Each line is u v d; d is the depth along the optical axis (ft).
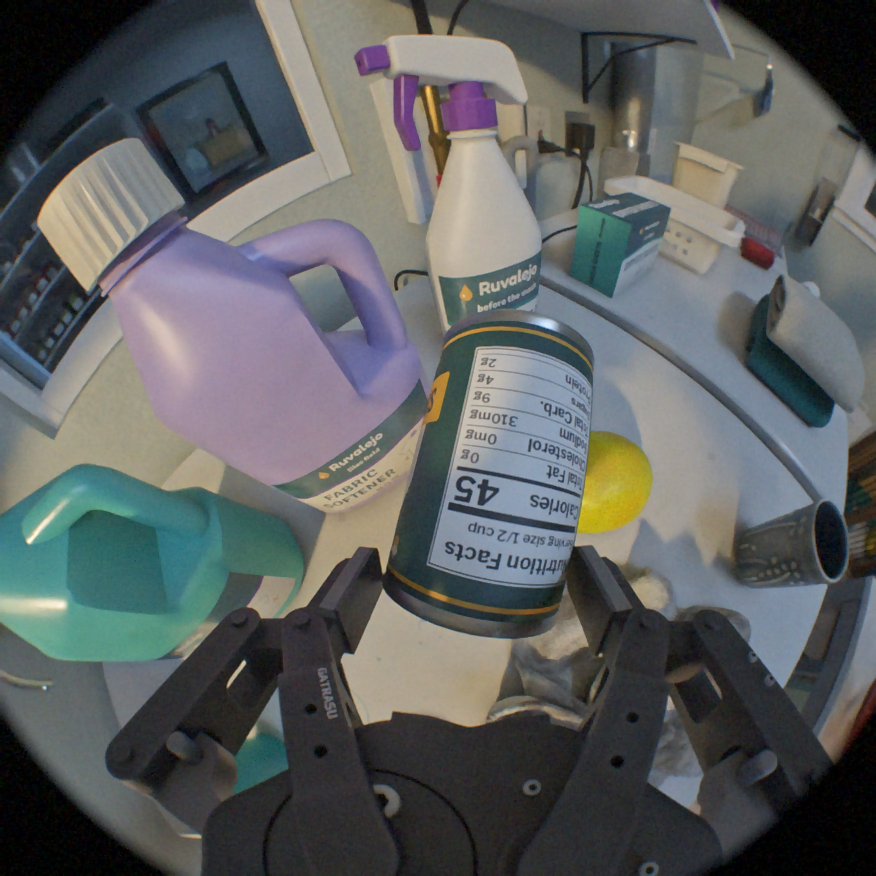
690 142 1.899
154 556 0.378
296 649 0.165
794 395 0.577
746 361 0.769
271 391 0.359
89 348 0.577
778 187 1.221
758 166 1.273
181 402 0.290
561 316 1.033
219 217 0.699
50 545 0.167
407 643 0.598
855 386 0.294
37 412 0.450
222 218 0.710
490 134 0.350
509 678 0.514
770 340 0.640
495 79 0.257
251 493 0.894
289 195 0.819
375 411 0.536
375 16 0.298
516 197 0.473
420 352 1.058
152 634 0.304
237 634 0.167
